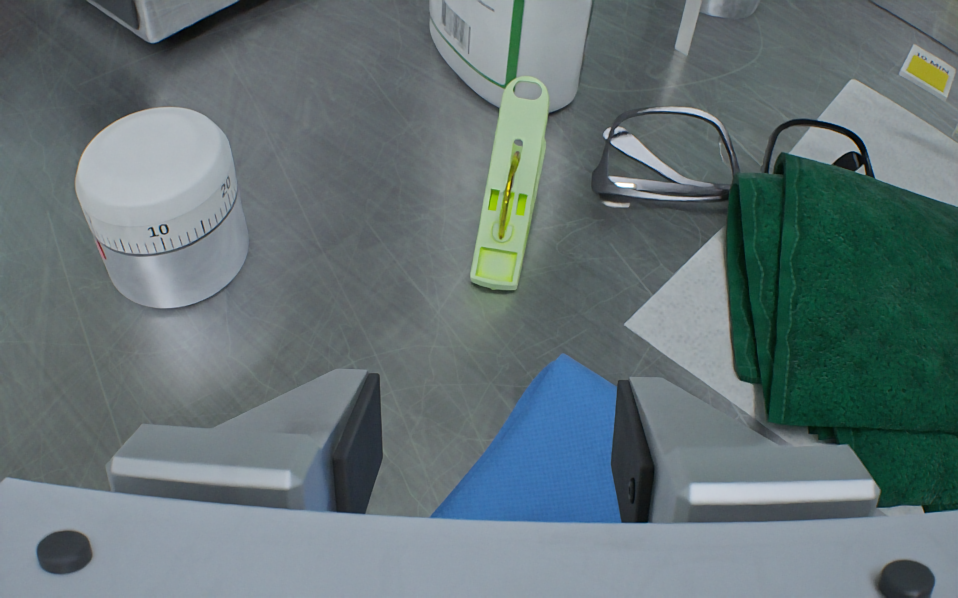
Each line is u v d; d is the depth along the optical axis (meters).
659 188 0.359
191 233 0.284
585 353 0.308
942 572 0.068
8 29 0.445
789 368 0.284
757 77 0.432
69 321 0.305
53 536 0.072
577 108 0.402
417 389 0.294
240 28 0.438
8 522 0.077
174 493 0.091
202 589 0.069
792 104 0.418
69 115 0.387
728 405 0.295
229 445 0.096
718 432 0.110
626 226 0.351
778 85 0.429
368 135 0.381
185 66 0.414
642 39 0.447
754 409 0.293
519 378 0.299
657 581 0.071
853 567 0.071
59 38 0.435
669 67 0.431
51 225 0.338
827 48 0.461
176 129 0.286
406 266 0.331
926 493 0.259
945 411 0.261
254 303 0.315
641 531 0.079
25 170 0.360
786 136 0.399
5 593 0.065
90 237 0.334
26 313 0.306
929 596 0.064
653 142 0.388
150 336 0.303
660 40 0.448
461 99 0.401
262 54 0.422
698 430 0.111
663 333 0.314
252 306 0.314
